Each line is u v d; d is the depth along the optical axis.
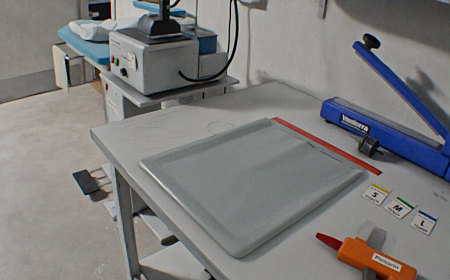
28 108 2.825
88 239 1.564
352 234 0.557
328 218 0.594
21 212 1.666
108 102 1.541
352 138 0.881
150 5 1.687
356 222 0.585
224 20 1.421
